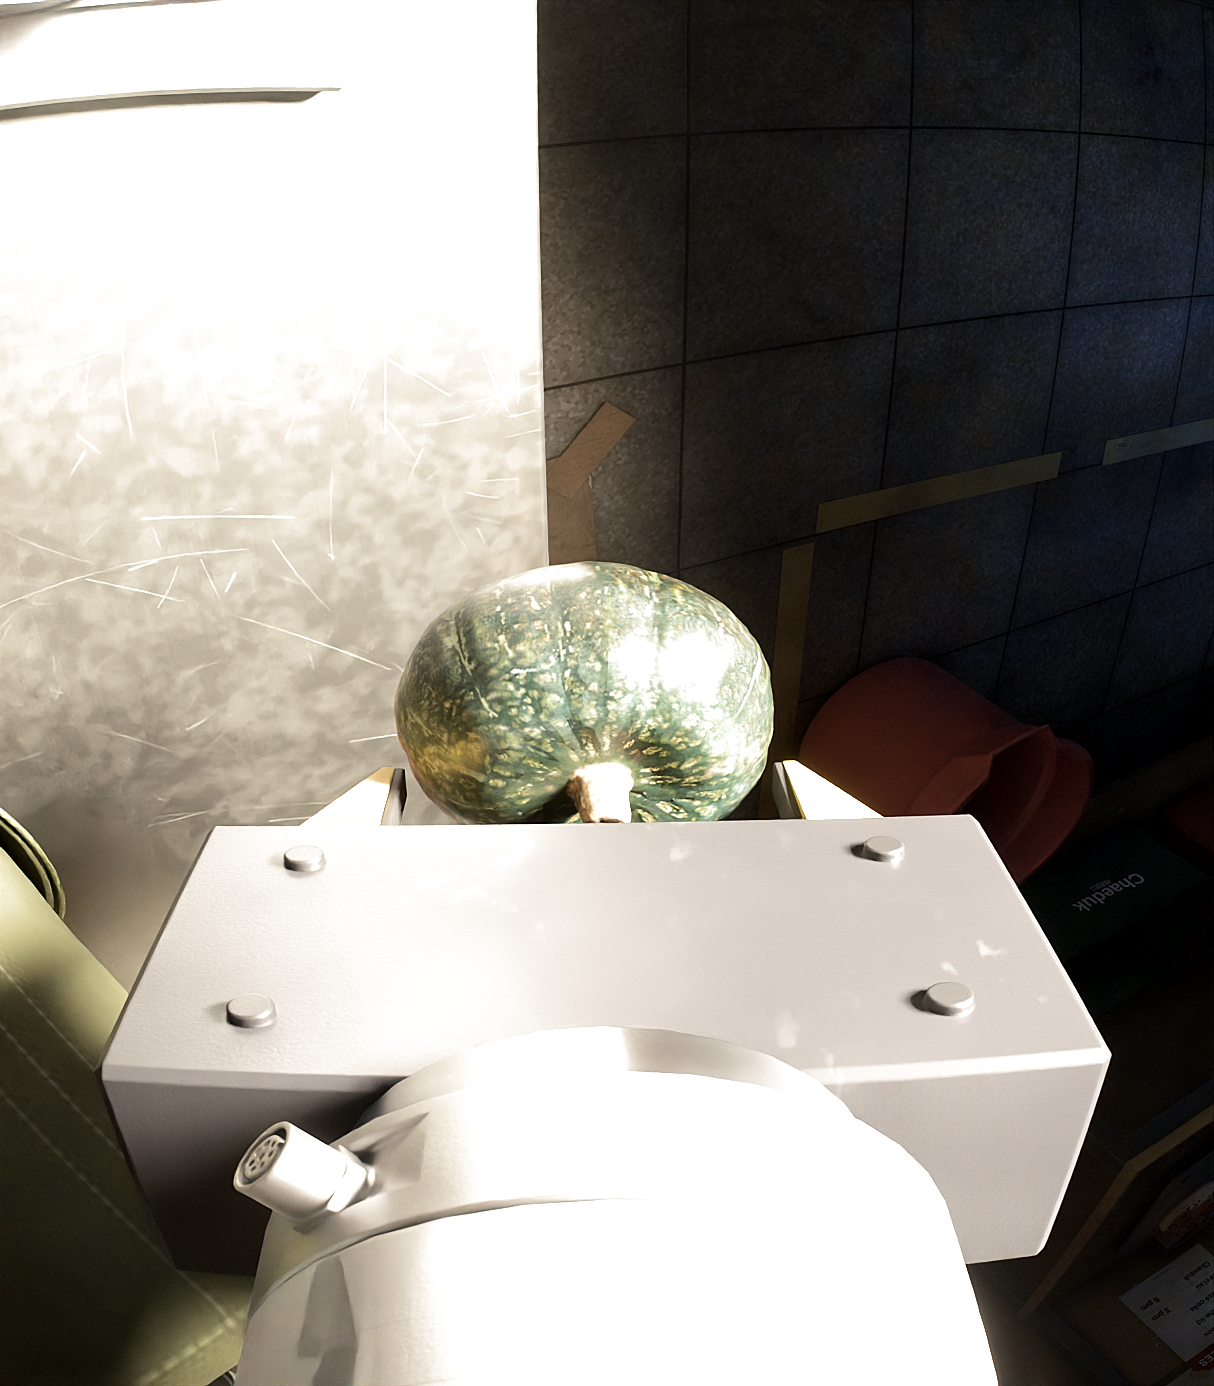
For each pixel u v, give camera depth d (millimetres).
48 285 287
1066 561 2023
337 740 420
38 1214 221
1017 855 1943
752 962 174
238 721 396
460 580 407
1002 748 1682
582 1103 123
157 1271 228
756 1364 90
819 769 1918
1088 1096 154
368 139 305
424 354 354
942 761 1762
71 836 389
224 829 211
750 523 1644
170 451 333
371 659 408
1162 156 1596
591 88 1179
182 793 401
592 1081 126
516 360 369
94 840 394
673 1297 97
